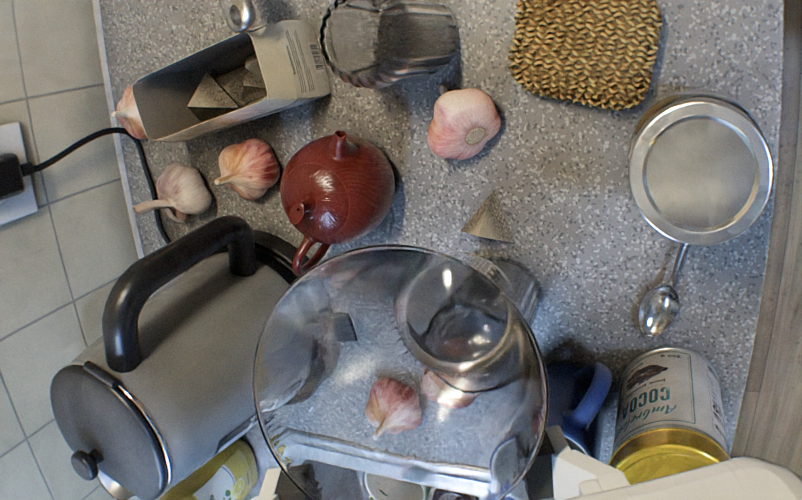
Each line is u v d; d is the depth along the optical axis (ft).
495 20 1.325
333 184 1.349
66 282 1.736
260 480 2.225
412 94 1.465
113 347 1.198
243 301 1.550
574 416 1.296
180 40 1.663
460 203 1.522
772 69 1.130
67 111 1.687
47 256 1.663
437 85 1.434
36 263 1.626
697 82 1.205
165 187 1.711
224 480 2.008
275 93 1.337
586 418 1.281
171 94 1.608
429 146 1.368
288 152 1.659
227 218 1.461
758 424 4.404
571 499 0.463
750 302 1.322
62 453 1.723
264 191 1.682
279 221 1.755
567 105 1.335
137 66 1.757
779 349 4.141
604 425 1.589
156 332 1.364
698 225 0.903
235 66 1.620
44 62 1.582
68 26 1.644
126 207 1.957
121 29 1.732
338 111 1.557
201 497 1.894
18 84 1.508
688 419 1.152
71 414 1.277
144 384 1.248
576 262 1.460
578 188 1.394
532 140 1.395
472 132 1.323
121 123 1.863
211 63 1.647
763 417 4.368
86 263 1.809
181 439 1.277
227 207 1.811
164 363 1.307
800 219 3.776
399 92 1.476
